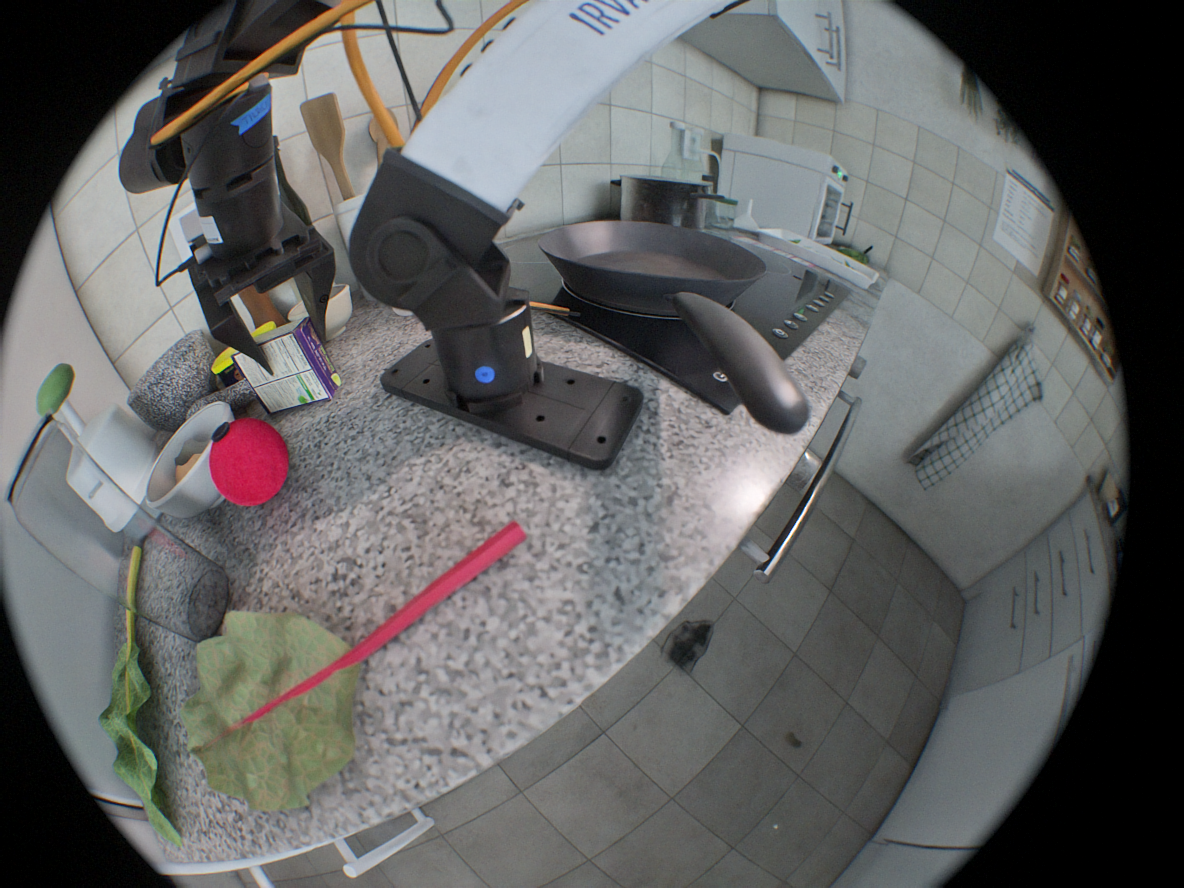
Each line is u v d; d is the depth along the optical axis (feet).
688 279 0.755
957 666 1.700
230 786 0.179
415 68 0.761
